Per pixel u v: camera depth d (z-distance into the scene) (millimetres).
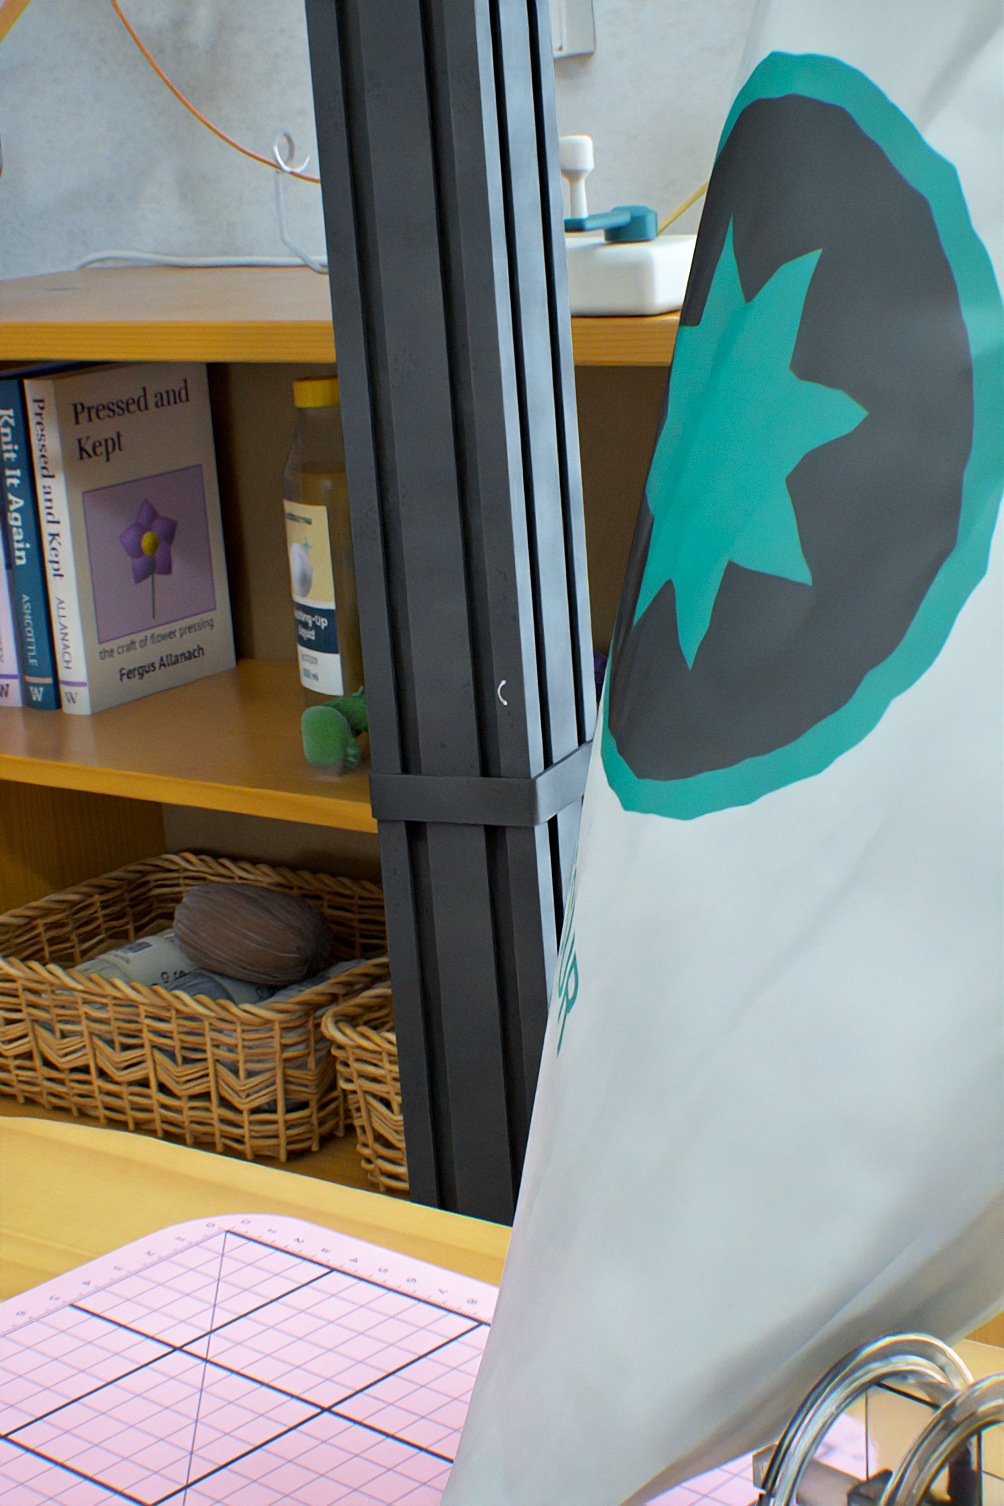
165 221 2041
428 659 917
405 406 896
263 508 2004
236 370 1987
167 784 1719
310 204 1952
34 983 1871
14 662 1938
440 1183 976
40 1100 1929
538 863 920
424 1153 968
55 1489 567
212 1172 733
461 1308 635
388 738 931
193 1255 675
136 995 1806
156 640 1950
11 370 1944
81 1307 651
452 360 893
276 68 1941
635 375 1776
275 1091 1776
